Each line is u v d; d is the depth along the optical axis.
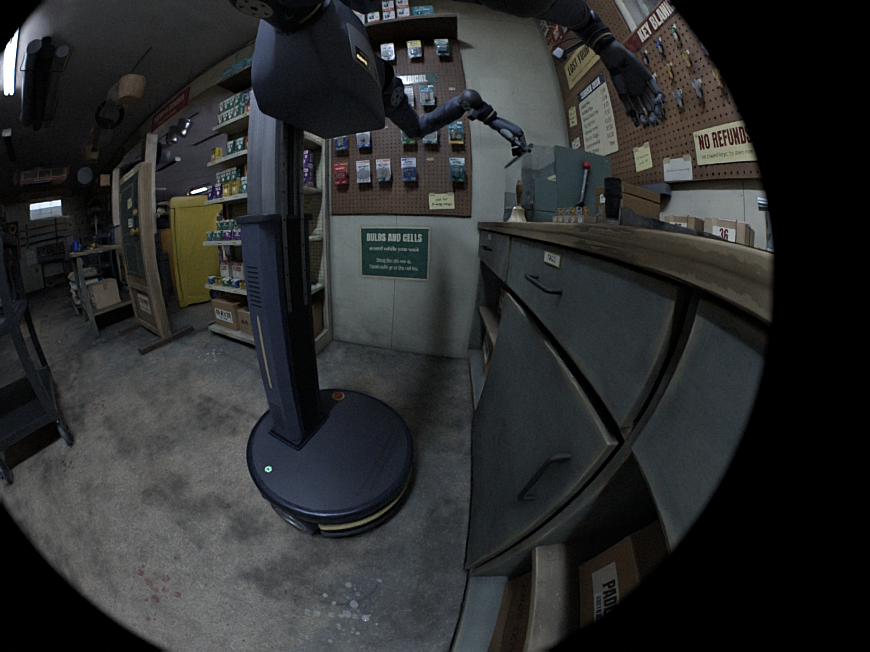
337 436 0.643
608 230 0.180
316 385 0.653
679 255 0.071
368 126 0.446
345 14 0.274
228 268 1.754
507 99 0.994
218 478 0.615
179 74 1.578
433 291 1.455
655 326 0.101
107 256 3.860
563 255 0.314
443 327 1.483
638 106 0.138
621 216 0.170
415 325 1.549
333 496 0.437
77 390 0.749
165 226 3.129
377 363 1.486
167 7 0.623
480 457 0.556
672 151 0.208
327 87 0.286
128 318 1.928
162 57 1.187
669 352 0.088
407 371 1.387
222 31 1.164
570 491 0.141
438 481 0.651
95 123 1.639
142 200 1.270
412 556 0.377
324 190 1.489
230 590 0.207
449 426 0.924
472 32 0.906
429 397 1.140
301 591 0.259
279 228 0.468
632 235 0.136
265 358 0.535
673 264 0.079
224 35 1.227
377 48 1.145
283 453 0.563
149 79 1.425
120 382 0.983
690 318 0.063
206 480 0.590
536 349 0.389
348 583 0.298
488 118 0.528
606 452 0.120
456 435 0.865
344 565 0.359
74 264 1.513
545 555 0.124
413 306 1.525
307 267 0.568
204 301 2.610
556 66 0.736
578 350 0.239
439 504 0.554
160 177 5.718
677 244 0.073
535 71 0.852
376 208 1.444
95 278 2.093
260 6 0.174
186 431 0.803
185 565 0.233
